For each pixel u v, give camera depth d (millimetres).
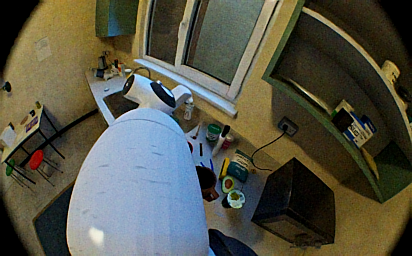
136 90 262
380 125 184
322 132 467
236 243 84
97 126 1526
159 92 275
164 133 85
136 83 259
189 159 91
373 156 248
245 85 672
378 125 194
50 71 506
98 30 642
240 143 848
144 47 967
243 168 690
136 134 67
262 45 480
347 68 212
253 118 704
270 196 514
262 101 613
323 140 479
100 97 806
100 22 598
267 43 425
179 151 82
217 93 821
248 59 553
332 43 164
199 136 827
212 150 775
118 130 67
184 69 837
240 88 702
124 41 1026
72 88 1006
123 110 989
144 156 56
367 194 212
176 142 89
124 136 62
